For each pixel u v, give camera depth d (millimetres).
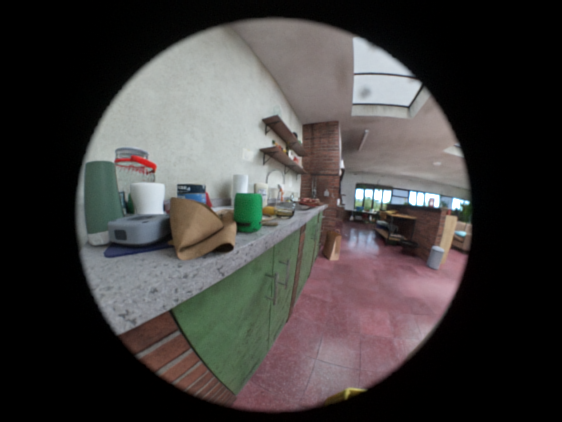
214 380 153
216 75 543
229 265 173
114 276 66
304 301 1015
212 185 763
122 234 106
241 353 265
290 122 1750
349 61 681
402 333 461
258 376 376
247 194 257
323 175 2258
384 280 1173
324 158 2208
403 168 3468
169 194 523
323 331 681
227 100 697
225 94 665
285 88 1319
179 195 277
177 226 145
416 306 640
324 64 817
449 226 1055
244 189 825
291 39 556
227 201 879
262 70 917
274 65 920
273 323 490
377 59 595
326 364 429
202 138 626
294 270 665
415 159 2429
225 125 750
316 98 1454
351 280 1282
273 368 431
